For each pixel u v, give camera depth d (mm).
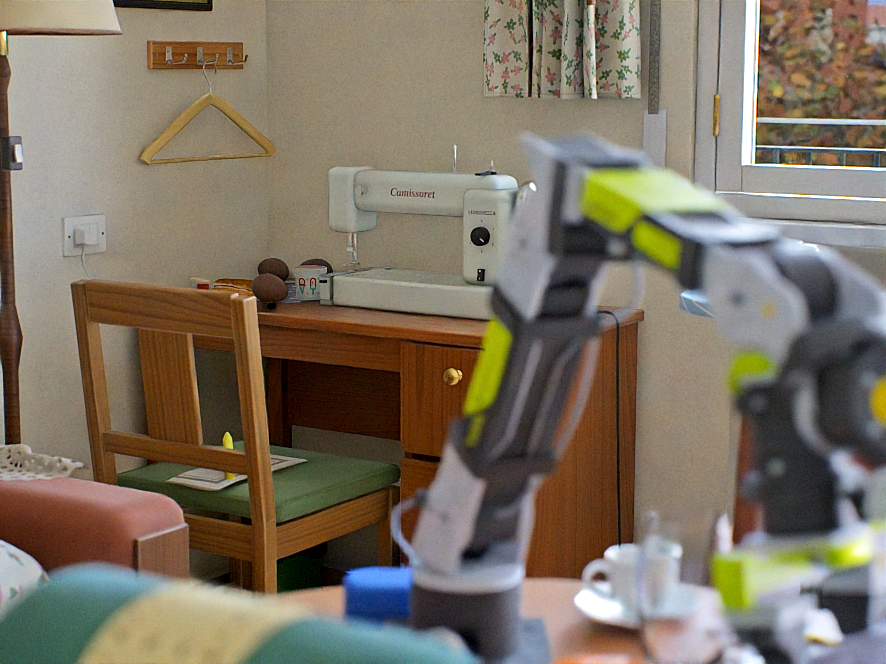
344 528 3292
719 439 3504
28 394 3485
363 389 3919
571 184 1230
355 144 3906
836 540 1060
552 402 1365
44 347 3511
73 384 3587
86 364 3228
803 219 3361
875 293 1068
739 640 1045
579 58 3465
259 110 4009
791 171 3363
